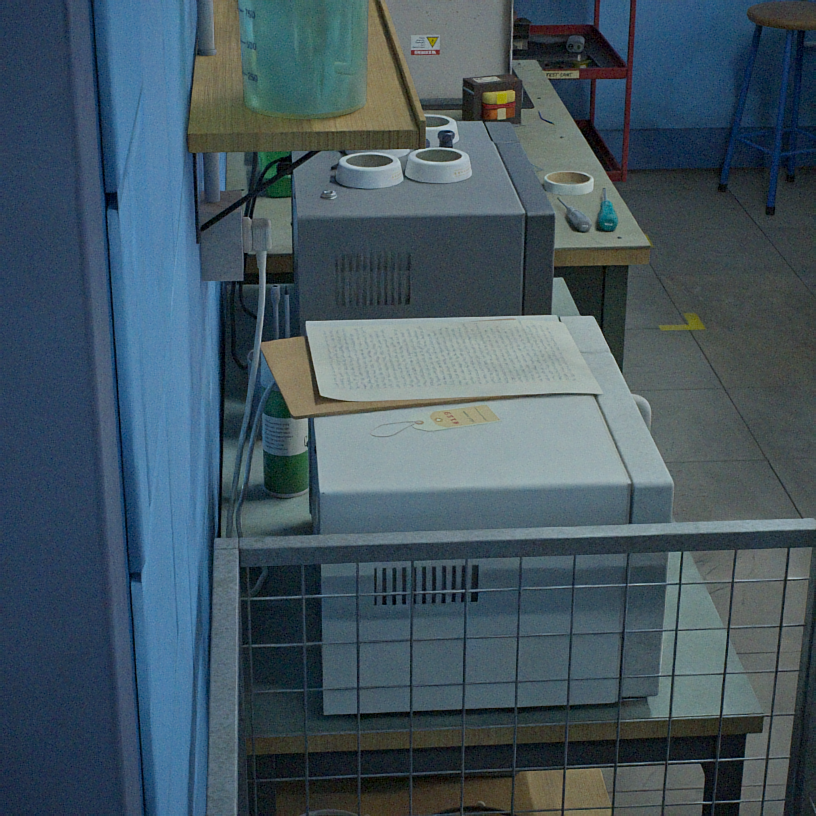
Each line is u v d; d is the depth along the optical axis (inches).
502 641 70.25
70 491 32.05
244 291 114.90
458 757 72.12
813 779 69.60
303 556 64.81
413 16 148.04
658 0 234.37
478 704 71.33
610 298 120.80
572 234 120.54
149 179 40.73
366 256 96.33
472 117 143.64
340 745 71.06
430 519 67.83
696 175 240.96
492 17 148.60
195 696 59.02
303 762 71.61
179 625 50.31
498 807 102.08
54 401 31.33
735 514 152.66
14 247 30.16
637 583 69.69
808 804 70.07
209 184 73.61
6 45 28.80
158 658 40.00
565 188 128.12
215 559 63.71
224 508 87.82
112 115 32.57
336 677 70.29
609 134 241.12
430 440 71.10
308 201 97.39
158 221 43.81
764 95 240.70
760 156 244.09
